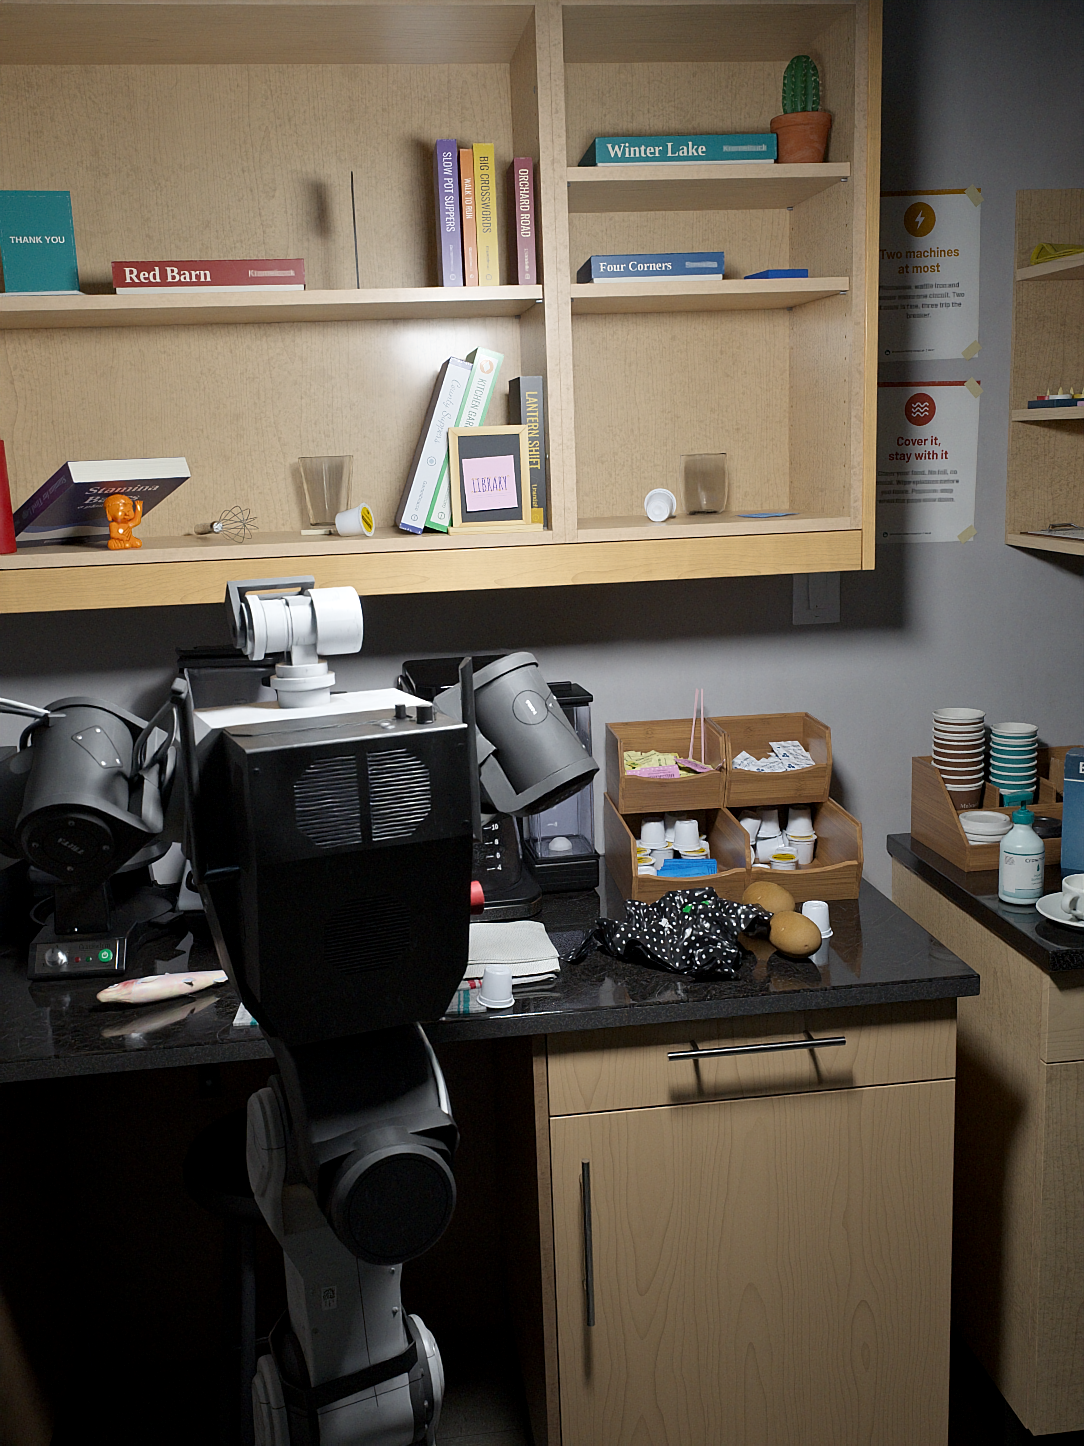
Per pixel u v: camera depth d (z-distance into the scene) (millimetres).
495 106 2257
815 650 2514
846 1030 1940
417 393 2327
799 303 2291
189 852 1281
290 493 2332
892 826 2599
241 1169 2055
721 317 2368
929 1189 2006
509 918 2200
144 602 2033
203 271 2013
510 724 1418
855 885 2233
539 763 1409
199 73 2192
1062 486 2502
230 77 2198
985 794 2509
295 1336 1540
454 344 2320
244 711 1367
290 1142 1374
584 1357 1985
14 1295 2093
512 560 2091
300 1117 1305
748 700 2516
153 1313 2580
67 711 1300
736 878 2201
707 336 2372
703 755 2435
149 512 2308
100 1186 2519
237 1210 1989
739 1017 1916
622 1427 2015
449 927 1288
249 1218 1987
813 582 2479
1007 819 2390
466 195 2020
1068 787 2258
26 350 2236
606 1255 1959
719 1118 1941
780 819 2492
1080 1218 2118
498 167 2276
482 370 2082
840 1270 2012
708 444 2407
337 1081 1314
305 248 2261
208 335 2267
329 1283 1474
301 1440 1477
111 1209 2531
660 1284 1979
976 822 2380
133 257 2230
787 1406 2044
